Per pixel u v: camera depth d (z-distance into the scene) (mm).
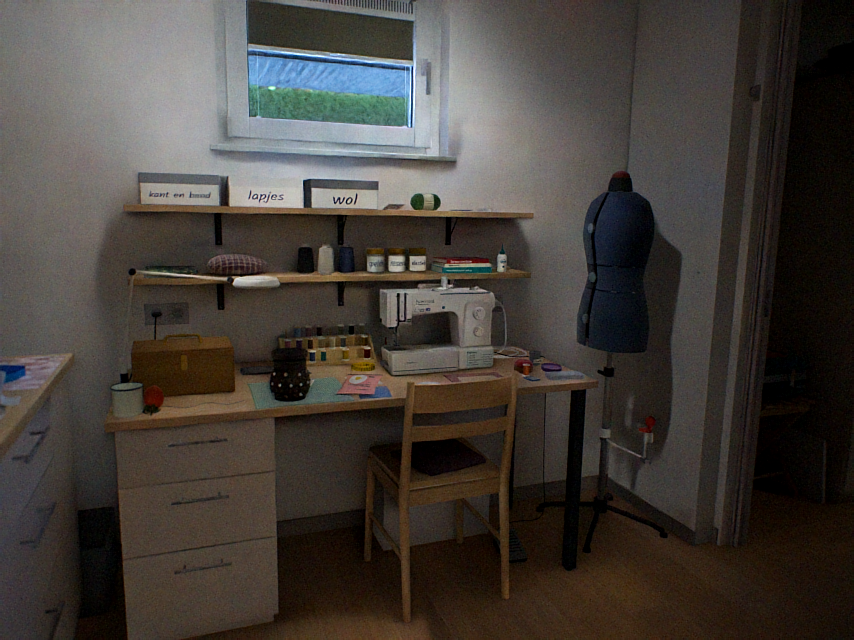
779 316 3321
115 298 2329
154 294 2372
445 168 2688
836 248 3013
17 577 1341
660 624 2156
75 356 2313
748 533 2792
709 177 2521
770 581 2425
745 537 2692
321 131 2569
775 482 3340
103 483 2413
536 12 2721
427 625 2127
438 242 2729
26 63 2125
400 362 2331
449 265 2576
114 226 2291
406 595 2127
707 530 2700
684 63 2623
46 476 1629
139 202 2307
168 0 2240
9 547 1294
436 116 2743
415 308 2364
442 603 2249
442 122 2719
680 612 2224
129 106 2249
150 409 1851
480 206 2770
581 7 2789
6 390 1542
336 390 2140
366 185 2401
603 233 2558
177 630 1965
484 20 2647
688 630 2127
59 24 2140
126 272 2328
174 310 2411
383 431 2776
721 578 2439
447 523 2673
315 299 2584
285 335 2517
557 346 3017
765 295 2505
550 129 2829
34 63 2133
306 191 2427
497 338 2899
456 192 2722
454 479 2196
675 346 2737
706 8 2501
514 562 2517
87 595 2121
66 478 1871
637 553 2608
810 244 3139
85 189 2242
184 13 2263
